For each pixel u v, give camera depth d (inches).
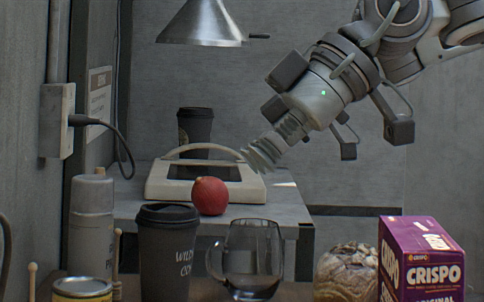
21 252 46.53
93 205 45.80
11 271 44.32
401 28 29.54
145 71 87.23
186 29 68.97
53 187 55.14
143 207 47.79
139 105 87.06
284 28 87.26
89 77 65.84
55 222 56.11
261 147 28.13
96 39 71.38
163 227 46.17
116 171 78.09
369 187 86.34
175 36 68.91
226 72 87.11
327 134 86.67
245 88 87.01
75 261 45.78
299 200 67.32
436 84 168.66
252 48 87.20
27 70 46.87
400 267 31.12
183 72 87.17
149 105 87.05
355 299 44.39
